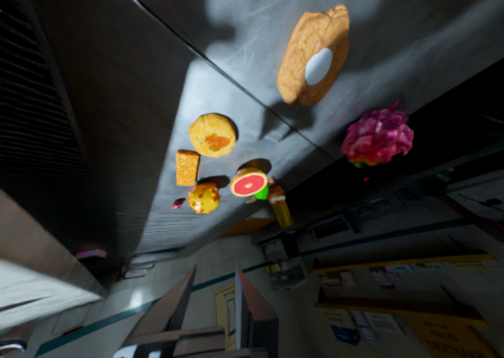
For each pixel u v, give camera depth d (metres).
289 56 0.176
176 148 0.264
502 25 0.233
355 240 1.583
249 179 0.336
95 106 0.183
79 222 0.406
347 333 1.394
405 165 1.020
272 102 0.232
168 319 0.090
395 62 0.231
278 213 1.330
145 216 0.472
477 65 0.281
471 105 0.883
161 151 0.262
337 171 1.360
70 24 0.132
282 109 0.248
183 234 0.760
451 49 0.240
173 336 0.080
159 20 0.139
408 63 0.239
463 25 0.216
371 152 0.285
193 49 0.159
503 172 0.790
